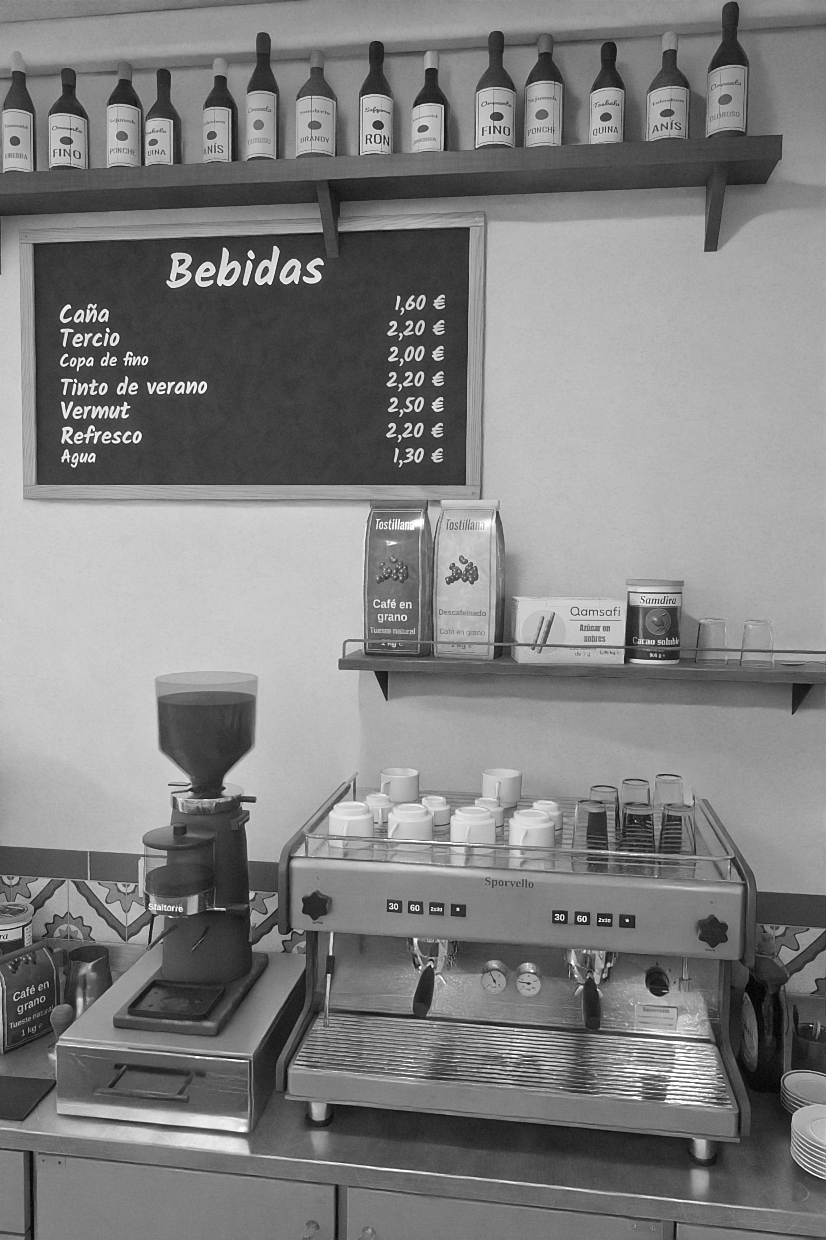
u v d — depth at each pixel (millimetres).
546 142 1835
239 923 1789
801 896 1951
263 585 2074
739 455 1914
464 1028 1692
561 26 1850
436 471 1993
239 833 1793
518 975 1680
